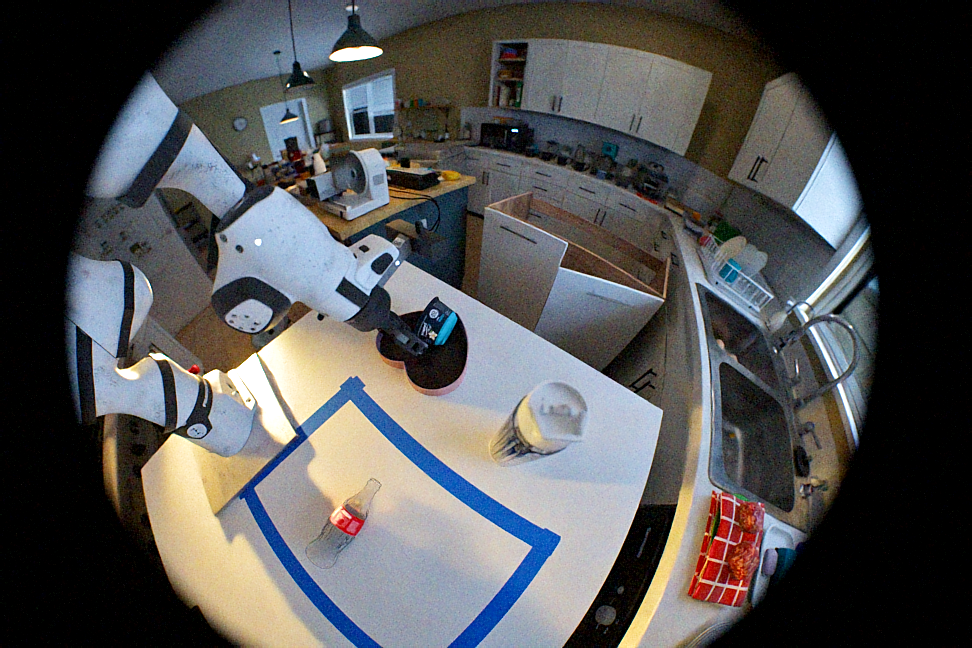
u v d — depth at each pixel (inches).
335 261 8.45
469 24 56.22
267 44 40.19
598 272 36.51
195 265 52.61
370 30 61.07
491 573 8.62
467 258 86.26
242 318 6.82
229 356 50.11
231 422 10.63
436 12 51.35
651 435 14.36
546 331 42.82
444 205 47.23
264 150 115.30
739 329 23.86
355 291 9.50
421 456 13.68
